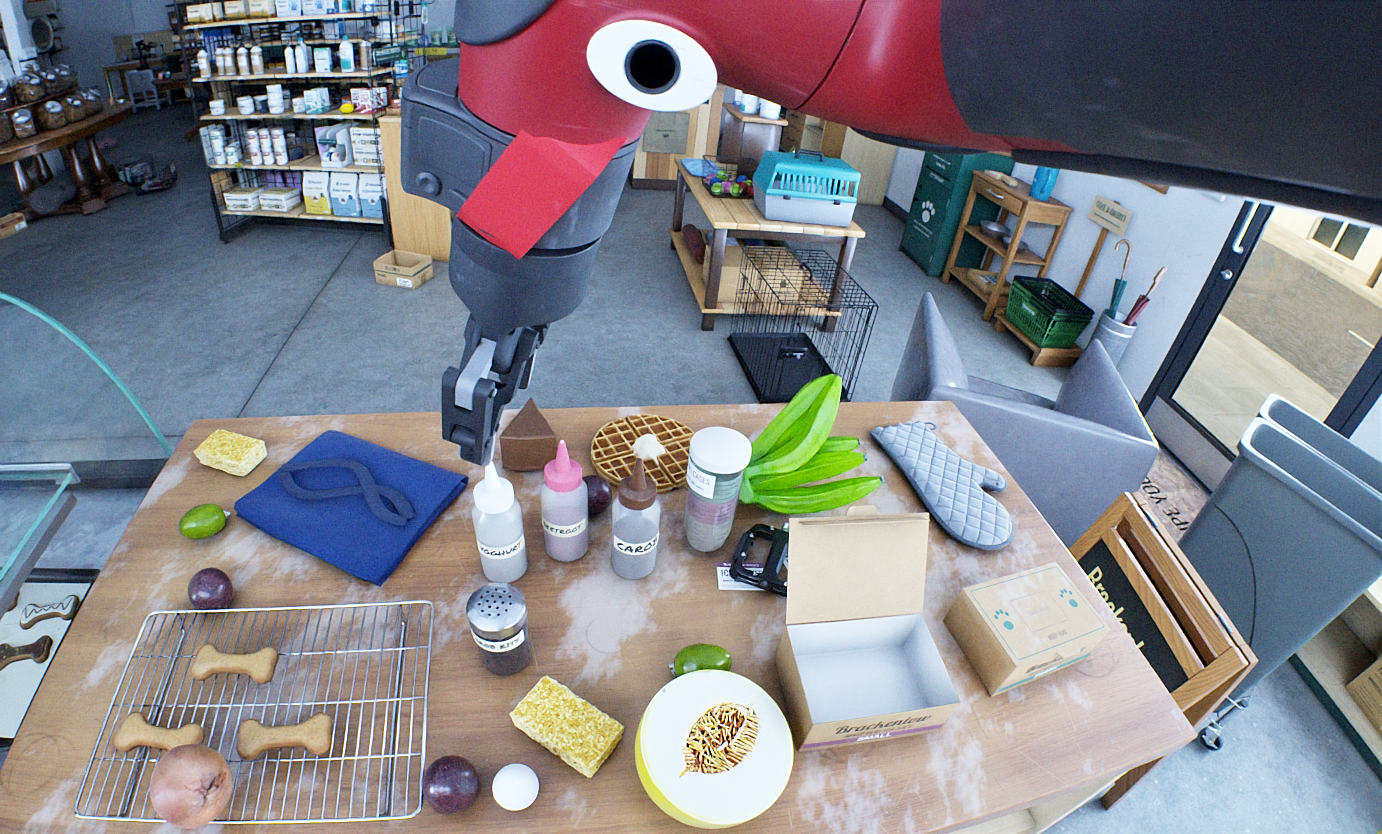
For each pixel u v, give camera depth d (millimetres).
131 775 466
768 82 214
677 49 193
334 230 3844
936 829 552
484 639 617
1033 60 114
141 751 485
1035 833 901
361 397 2427
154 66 7871
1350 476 1238
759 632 730
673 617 734
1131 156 109
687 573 791
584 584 757
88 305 2801
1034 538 911
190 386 2343
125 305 2834
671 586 771
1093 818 1360
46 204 3612
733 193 3103
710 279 3006
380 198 3394
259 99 3144
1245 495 1309
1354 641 1781
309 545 718
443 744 569
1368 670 1534
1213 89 75
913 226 4382
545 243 264
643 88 204
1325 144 63
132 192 4386
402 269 3170
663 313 3290
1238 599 1374
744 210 2993
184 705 515
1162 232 2748
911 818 560
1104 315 2948
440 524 803
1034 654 653
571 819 530
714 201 3057
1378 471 1333
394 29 3115
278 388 2408
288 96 3198
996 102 138
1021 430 1579
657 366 2861
